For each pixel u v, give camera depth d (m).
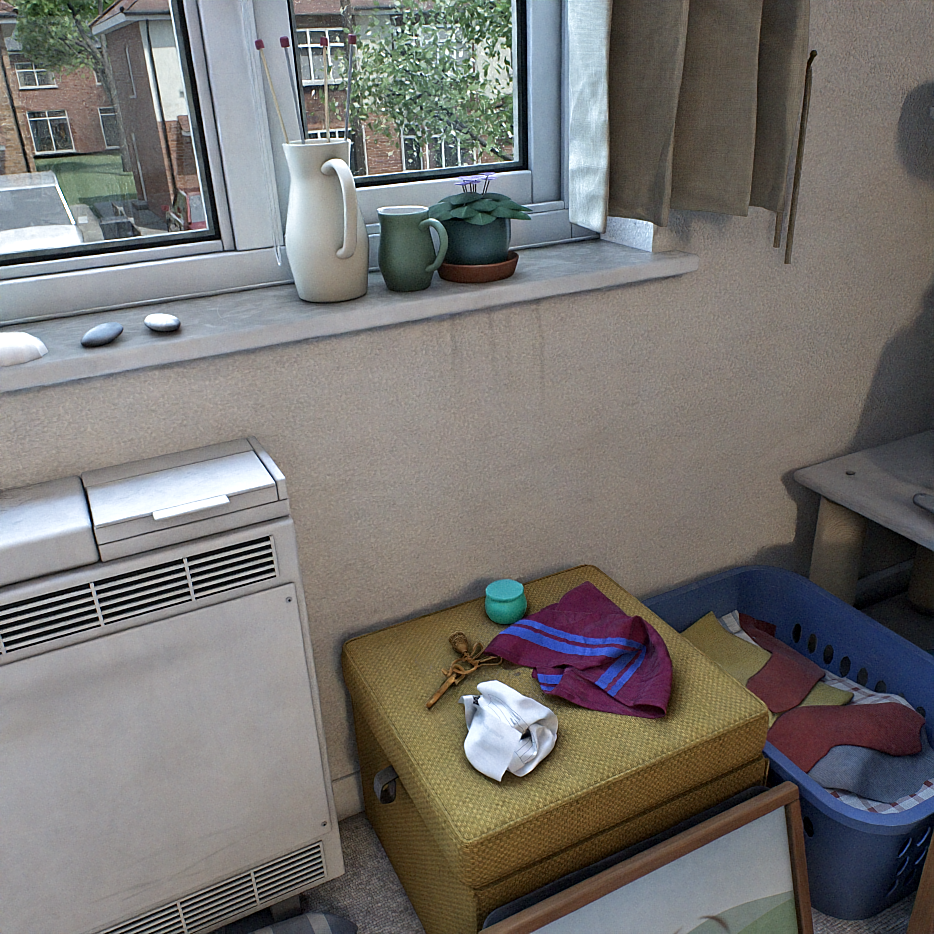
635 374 1.373
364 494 1.230
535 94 1.289
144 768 1.027
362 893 1.295
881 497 1.461
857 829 1.068
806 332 1.513
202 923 1.165
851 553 1.571
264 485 0.975
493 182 1.312
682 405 1.444
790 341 1.503
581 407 1.348
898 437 1.745
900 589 1.930
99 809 1.020
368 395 1.174
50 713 0.947
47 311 1.086
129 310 1.111
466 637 1.197
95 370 0.947
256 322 1.033
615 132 1.114
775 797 1.027
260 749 1.094
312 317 1.043
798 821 1.046
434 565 1.333
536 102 1.295
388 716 1.069
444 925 1.065
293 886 1.214
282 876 1.196
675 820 1.040
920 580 1.784
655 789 0.995
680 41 0.996
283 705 1.085
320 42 1.059
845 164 1.409
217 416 1.090
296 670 1.074
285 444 1.146
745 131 1.085
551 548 1.430
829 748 1.258
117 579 0.931
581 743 1.005
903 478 1.520
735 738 1.031
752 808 1.013
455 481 1.292
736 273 1.390
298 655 1.067
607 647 1.113
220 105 1.088
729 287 1.394
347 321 1.058
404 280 1.124
